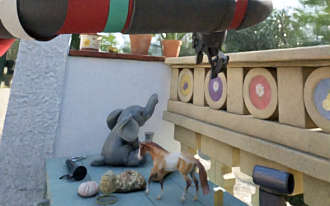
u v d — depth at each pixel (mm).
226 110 1087
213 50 728
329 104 700
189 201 799
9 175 1109
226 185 1004
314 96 741
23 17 310
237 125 960
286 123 798
